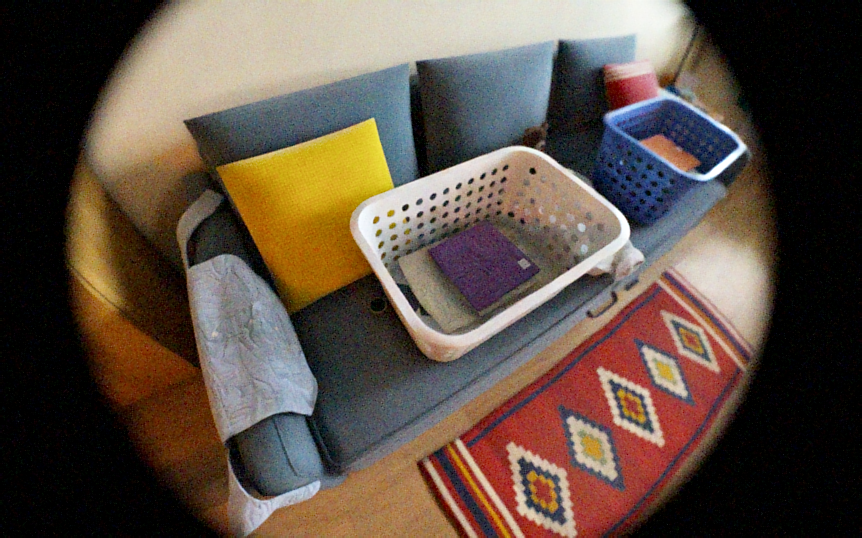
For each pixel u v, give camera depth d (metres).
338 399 0.673
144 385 0.850
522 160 0.847
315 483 0.527
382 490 0.890
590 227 0.758
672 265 1.472
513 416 1.035
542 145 1.044
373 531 0.817
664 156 1.042
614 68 1.159
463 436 0.993
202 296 0.609
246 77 0.819
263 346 0.572
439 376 0.712
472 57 0.945
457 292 0.766
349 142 0.749
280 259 0.716
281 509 0.836
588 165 1.236
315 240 0.722
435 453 0.959
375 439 0.635
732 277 1.434
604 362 1.157
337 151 0.732
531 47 1.038
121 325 0.663
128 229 0.850
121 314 0.652
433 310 0.729
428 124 1.002
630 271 0.822
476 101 0.971
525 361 1.022
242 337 0.567
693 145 1.142
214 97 0.807
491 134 1.069
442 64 0.903
